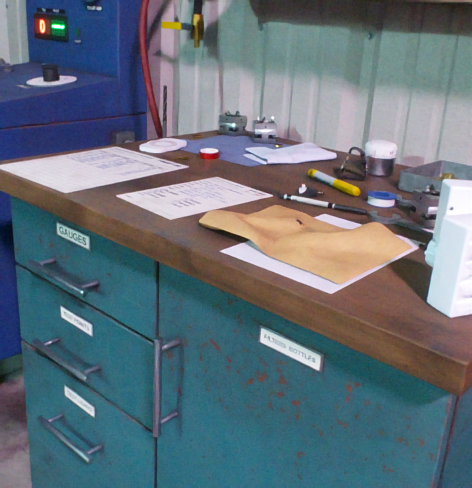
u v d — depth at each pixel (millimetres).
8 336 1605
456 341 604
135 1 1607
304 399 771
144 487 1079
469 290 645
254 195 1032
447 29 1197
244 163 1241
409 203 1021
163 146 1309
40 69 1788
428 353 591
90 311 1070
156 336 891
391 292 702
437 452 657
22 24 2199
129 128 1707
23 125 1473
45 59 1847
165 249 827
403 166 1296
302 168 1232
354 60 1359
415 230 908
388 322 633
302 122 1475
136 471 1086
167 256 828
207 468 942
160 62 1761
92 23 1658
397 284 724
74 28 1717
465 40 1178
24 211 1149
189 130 1743
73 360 1150
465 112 1208
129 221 881
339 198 1047
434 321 641
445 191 775
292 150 1317
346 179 1169
